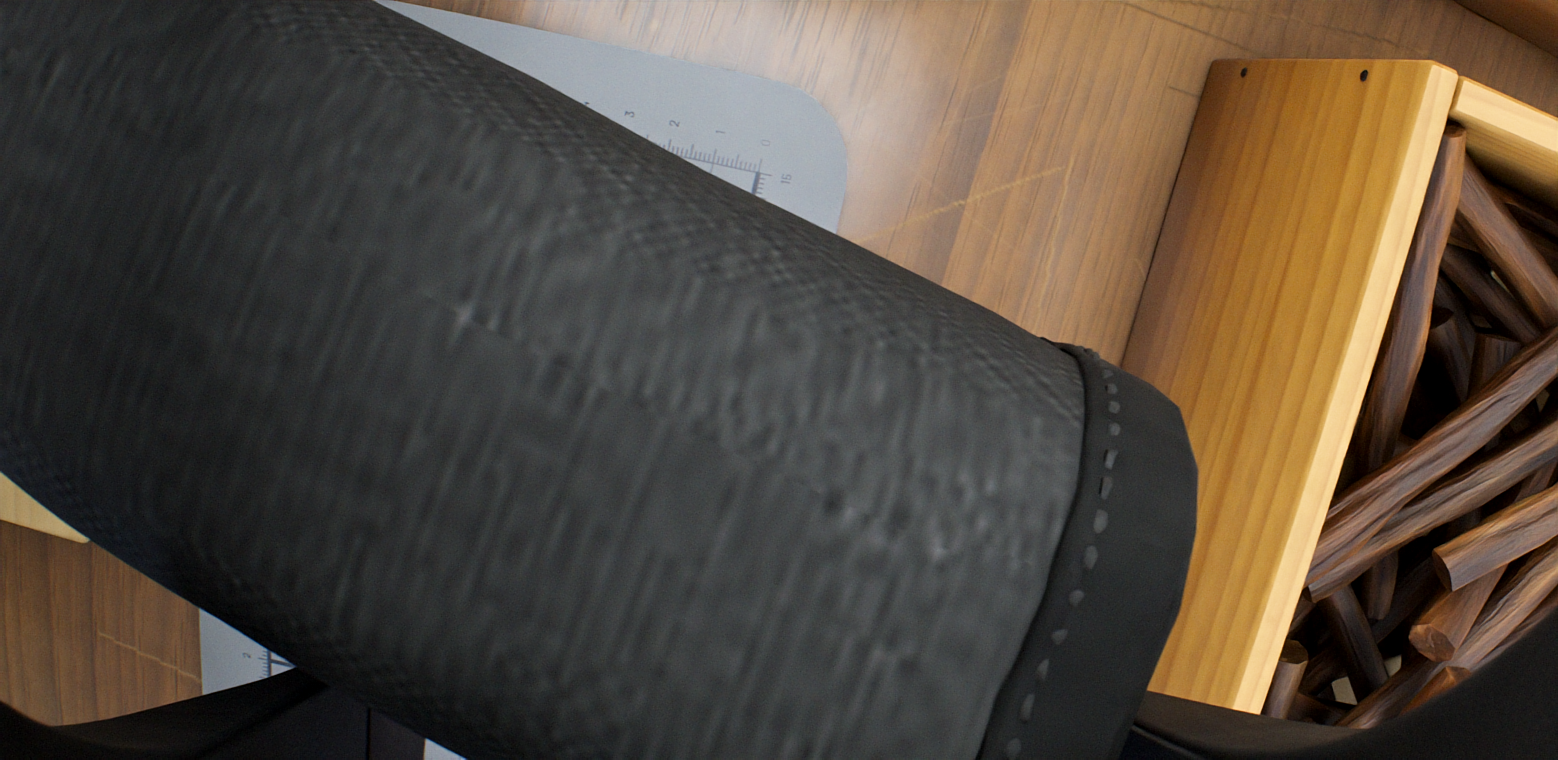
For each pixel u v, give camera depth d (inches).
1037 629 3.26
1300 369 11.17
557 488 2.88
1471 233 12.88
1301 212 11.78
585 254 3.04
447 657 2.74
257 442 2.58
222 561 2.54
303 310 2.65
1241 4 14.47
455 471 2.79
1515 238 12.85
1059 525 3.38
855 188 13.15
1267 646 10.91
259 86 2.68
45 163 2.34
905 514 3.20
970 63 13.37
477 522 2.80
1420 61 10.58
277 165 2.66
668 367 3.04
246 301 2.58
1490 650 12.76
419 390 2.77
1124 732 3.35
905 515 3.20
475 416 2.82
